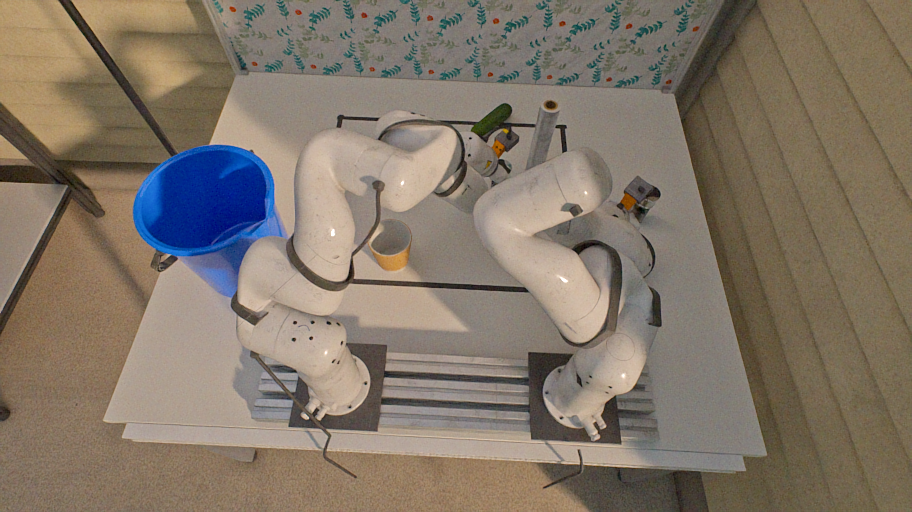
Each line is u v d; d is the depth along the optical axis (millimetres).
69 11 839
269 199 985
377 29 1401
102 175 2211
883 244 918
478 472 1720
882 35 944
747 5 1350
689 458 1006
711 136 1542
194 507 1656
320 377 788
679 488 1676
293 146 1404
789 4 1202
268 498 1671
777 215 1212
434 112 1478
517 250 644
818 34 1108
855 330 971
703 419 1042
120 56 1642
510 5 1318
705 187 1570
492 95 1517
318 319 768
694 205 1319
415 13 1352
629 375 736
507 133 1107
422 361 1060
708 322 1152
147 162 2116
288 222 1275
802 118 1146
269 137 1419
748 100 1352
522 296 1179
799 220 1144
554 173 621
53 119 1910
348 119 1459
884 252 915
